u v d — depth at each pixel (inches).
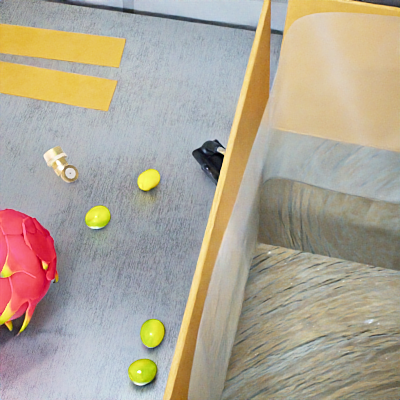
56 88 45.01
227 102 44.41
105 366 36.31
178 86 45.07
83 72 45.70
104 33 47.30
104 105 44.32
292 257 38.77
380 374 35.58
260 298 37.63
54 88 45.01
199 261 23.67
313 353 36.14
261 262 38.65
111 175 41.89
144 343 36.34
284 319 37.05
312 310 37.27
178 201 40.99
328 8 29.91
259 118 31.03
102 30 47.43
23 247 33.97
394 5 45.49
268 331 36.74
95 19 47.91
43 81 45.30
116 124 43.68
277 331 36.73
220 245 26.12
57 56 46.29
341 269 38.39
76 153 42.67
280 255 38.84
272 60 46.02
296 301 37.53
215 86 45.04
